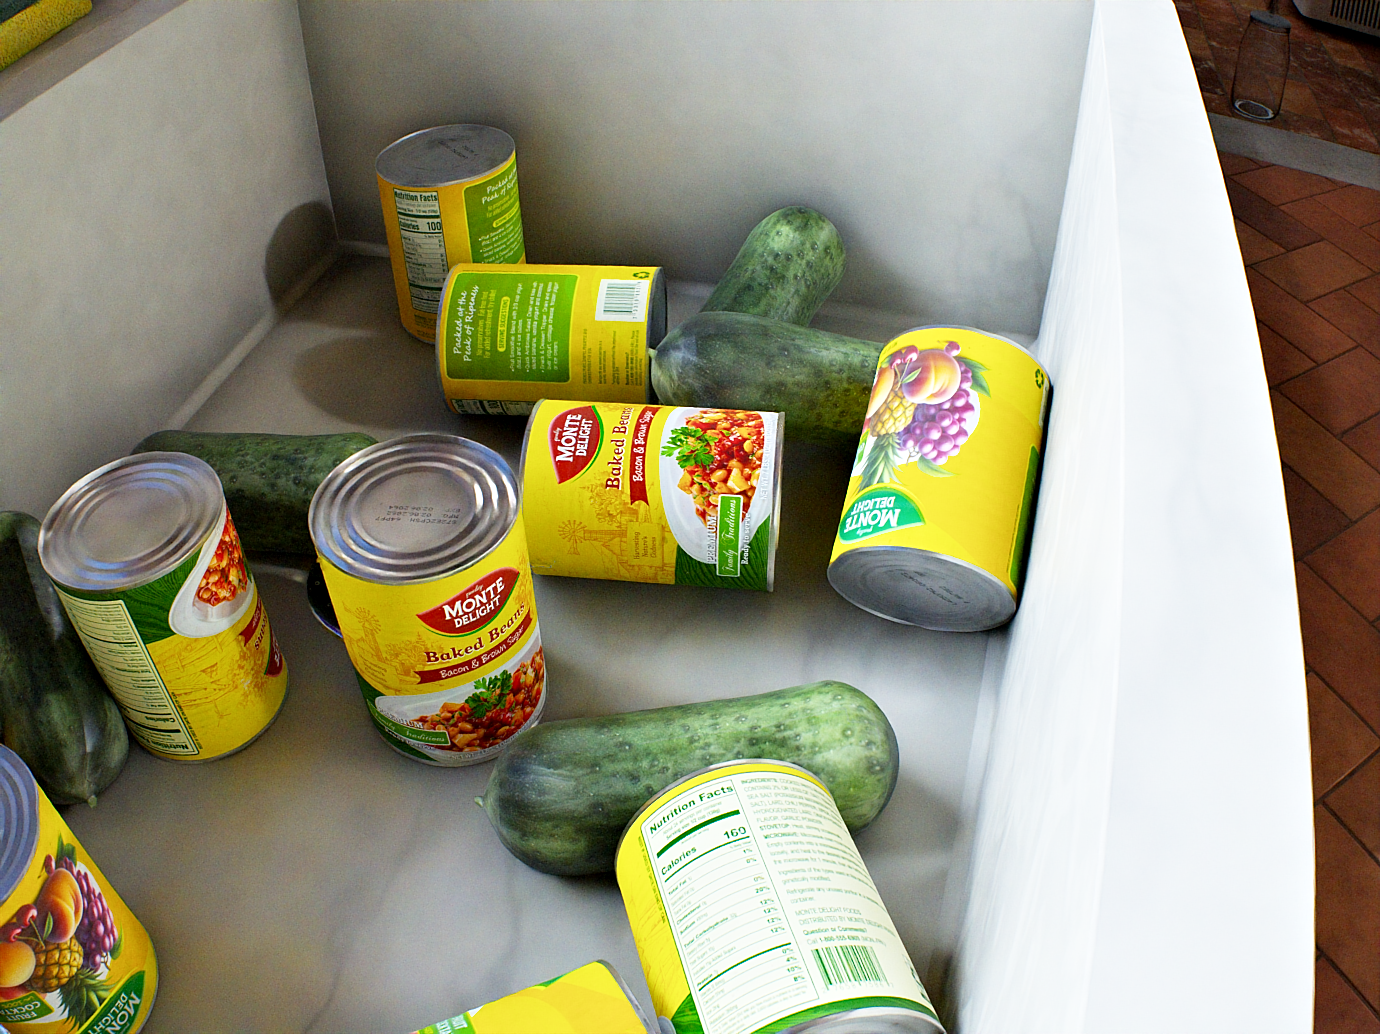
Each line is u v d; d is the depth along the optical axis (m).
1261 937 0.162
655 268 0.566
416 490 0.411
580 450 0.471
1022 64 0.539
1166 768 0.188
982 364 0.458
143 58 0.513
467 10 0.605
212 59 0.566
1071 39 0.522
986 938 0.295
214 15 0.557
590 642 0.491
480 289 0.555
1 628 0.419
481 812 0.430
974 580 0.436
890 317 0.658
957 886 0.399
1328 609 1.404
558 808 0.381
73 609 0.388
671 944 0.317
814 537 0.534
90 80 0.480
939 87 0.562
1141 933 0.165
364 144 0.682
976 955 0.307
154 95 0.529
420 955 0.385
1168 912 0.168
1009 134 0.567
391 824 0.425
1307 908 0.165
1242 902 0.167
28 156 0.454
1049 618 0.332
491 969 0.381
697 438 0.471
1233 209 2.218
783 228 0.596
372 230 0.724
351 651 0.421
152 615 0.388
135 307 0.555
